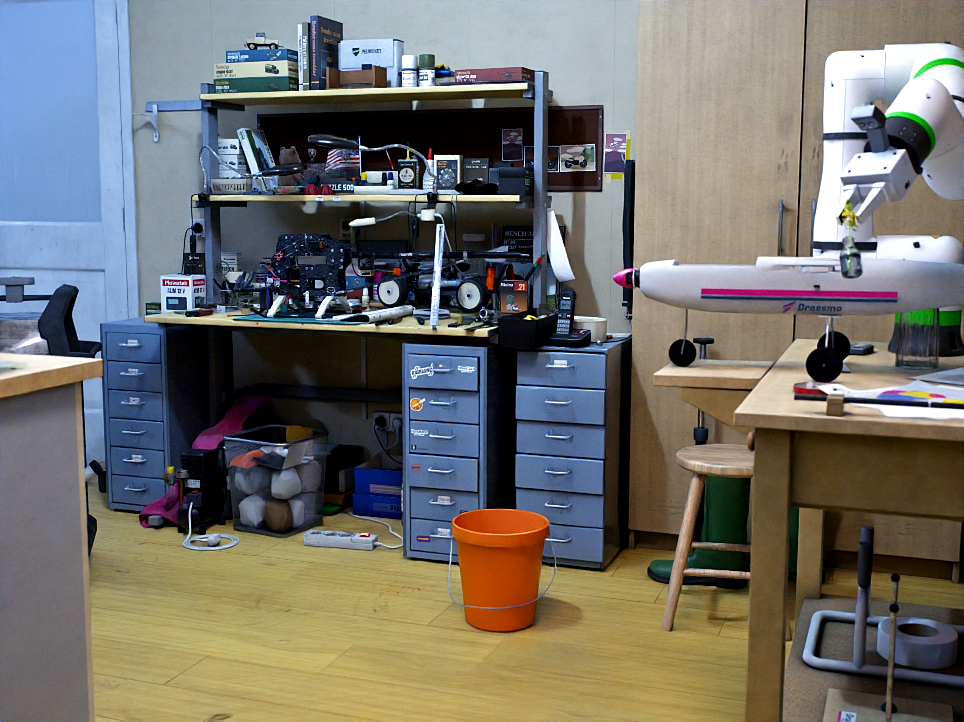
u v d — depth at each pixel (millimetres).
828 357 2113
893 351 2545
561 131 4088
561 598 3358
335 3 4331
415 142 4280
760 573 1878
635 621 3175
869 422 1763
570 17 4037
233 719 2568
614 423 3629
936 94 2057
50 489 1898
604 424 3529
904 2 3332
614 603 3317
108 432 4247
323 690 2721
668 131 3603
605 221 4083
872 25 3369
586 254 4121
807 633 2571
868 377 2191
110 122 4733
